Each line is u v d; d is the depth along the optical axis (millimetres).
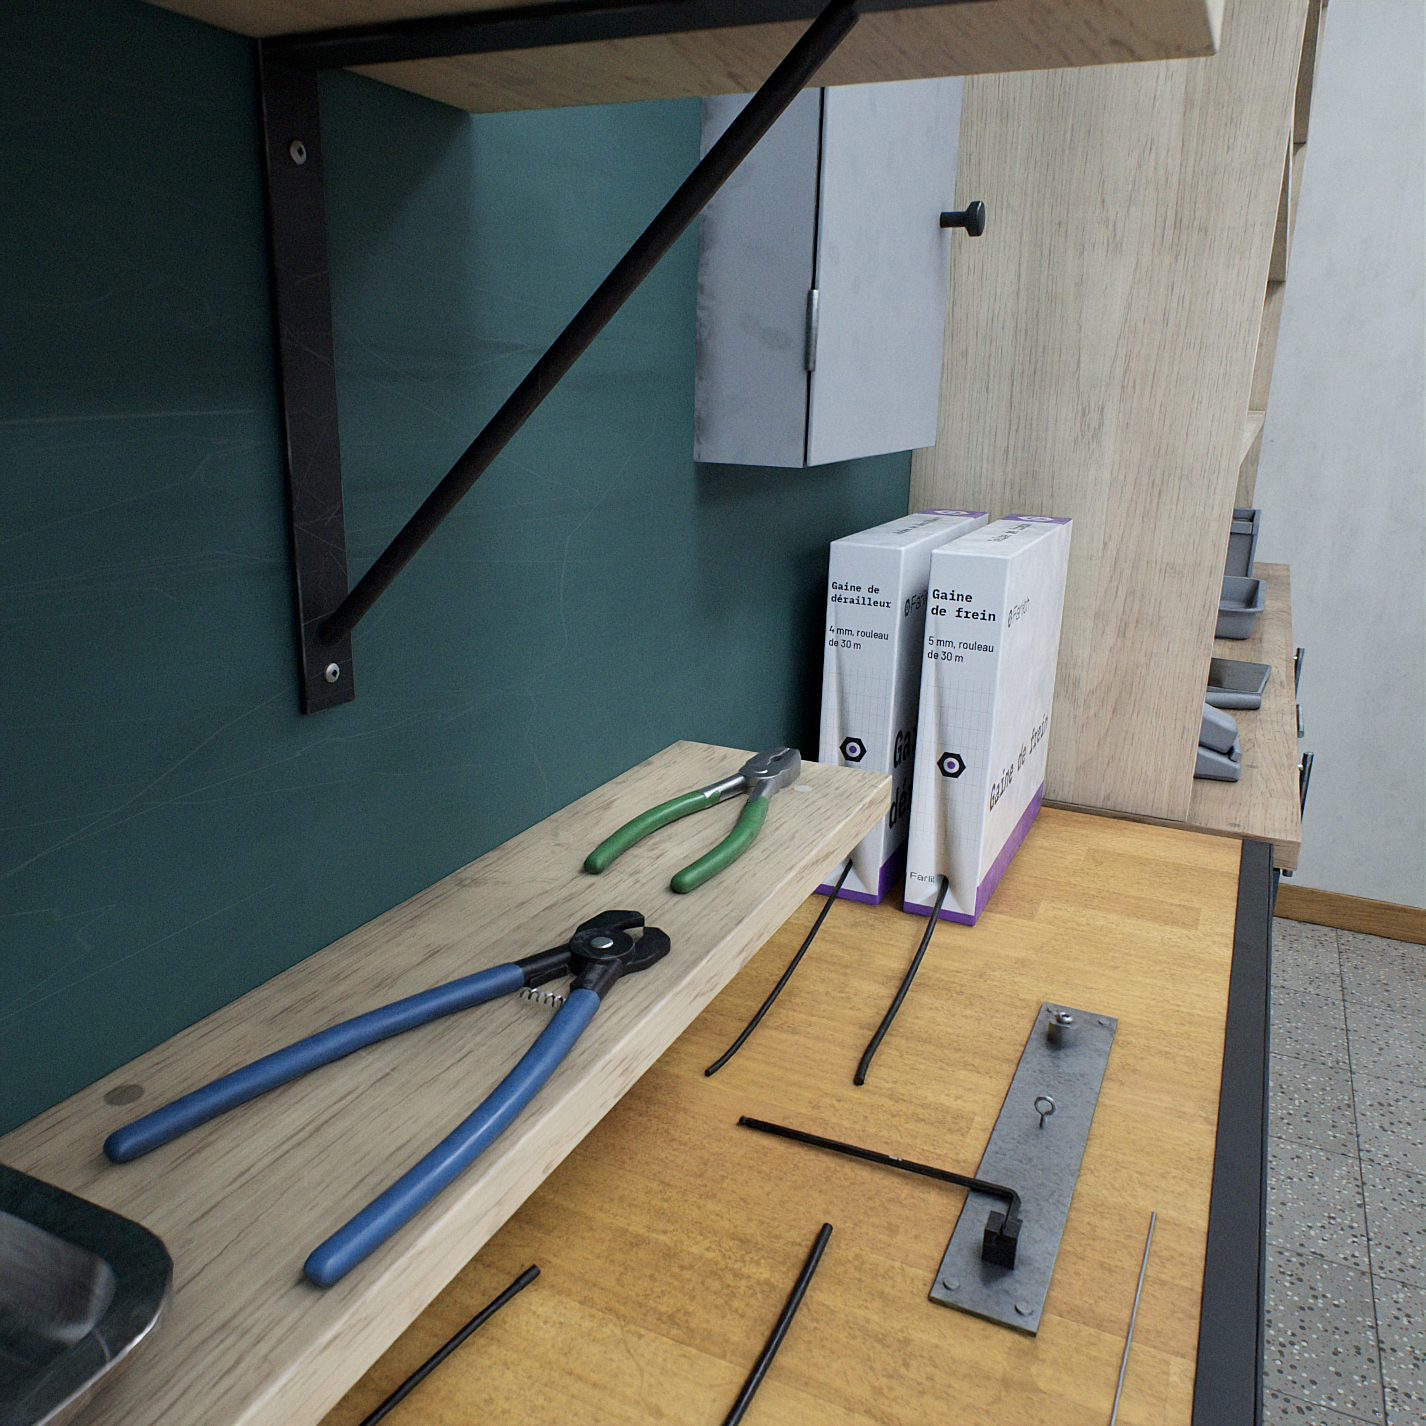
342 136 389
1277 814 1058
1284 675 1571
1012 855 937
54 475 314
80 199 309
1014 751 873
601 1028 387
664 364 613
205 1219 297
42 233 301
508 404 351
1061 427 997
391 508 437
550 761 565
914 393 790
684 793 605
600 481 571
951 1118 611
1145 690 1020
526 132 479
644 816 549
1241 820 1042
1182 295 934
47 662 319
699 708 715
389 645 447
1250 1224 537
